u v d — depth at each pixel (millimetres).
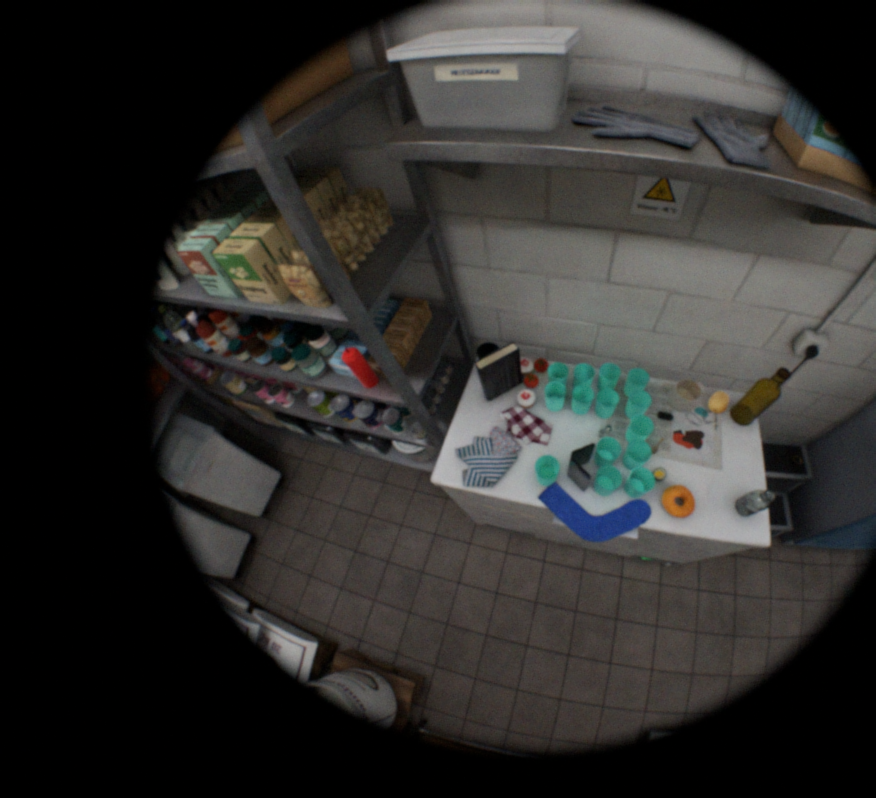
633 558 1689
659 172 530
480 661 1444
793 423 1519
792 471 1463
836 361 1131
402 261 878
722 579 1606
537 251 1053
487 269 1160
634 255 989
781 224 799
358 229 840
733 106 612
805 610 1471
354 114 788
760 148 539
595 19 543
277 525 1791
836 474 1387
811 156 483
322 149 888
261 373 1185
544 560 1700
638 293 1105
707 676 1357
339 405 1420
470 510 1433
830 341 1064
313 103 540
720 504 1020
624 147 531
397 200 996
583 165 550
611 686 1368
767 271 922
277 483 1933
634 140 549
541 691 1367
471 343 1548
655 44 559
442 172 894
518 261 1102
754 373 1296
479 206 962
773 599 1527
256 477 1677
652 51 572
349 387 1132
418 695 1336
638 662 1421
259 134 407
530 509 1130
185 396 1773
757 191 512
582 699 1342
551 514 1126
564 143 542
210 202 928
